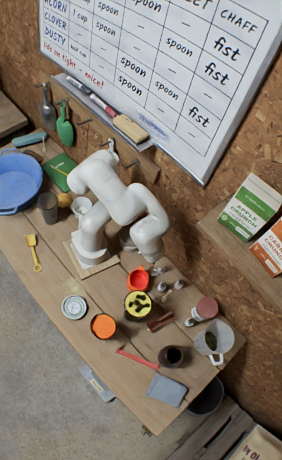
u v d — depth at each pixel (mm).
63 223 1284
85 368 1666
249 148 672
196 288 1241
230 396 1713
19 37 1169
